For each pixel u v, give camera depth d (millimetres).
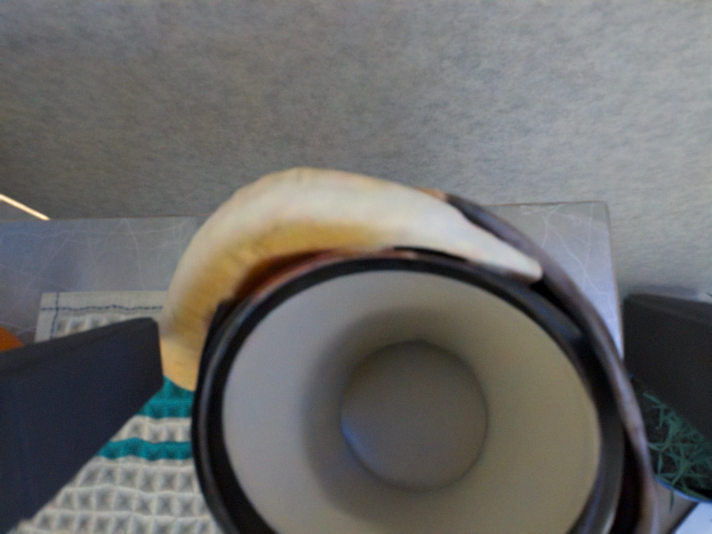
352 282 103
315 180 84
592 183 482
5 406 71
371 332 132
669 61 315
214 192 523
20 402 72
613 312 191
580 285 196
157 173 483
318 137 412
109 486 200
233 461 94
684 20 282
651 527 102
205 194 529
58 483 79
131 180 500
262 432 103
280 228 87
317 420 127
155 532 193
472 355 130
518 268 87
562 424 100
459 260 88
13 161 467
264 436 103
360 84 343
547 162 444
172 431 201
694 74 326
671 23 284
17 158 461
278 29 295
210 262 98
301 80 341
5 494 70
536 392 107
